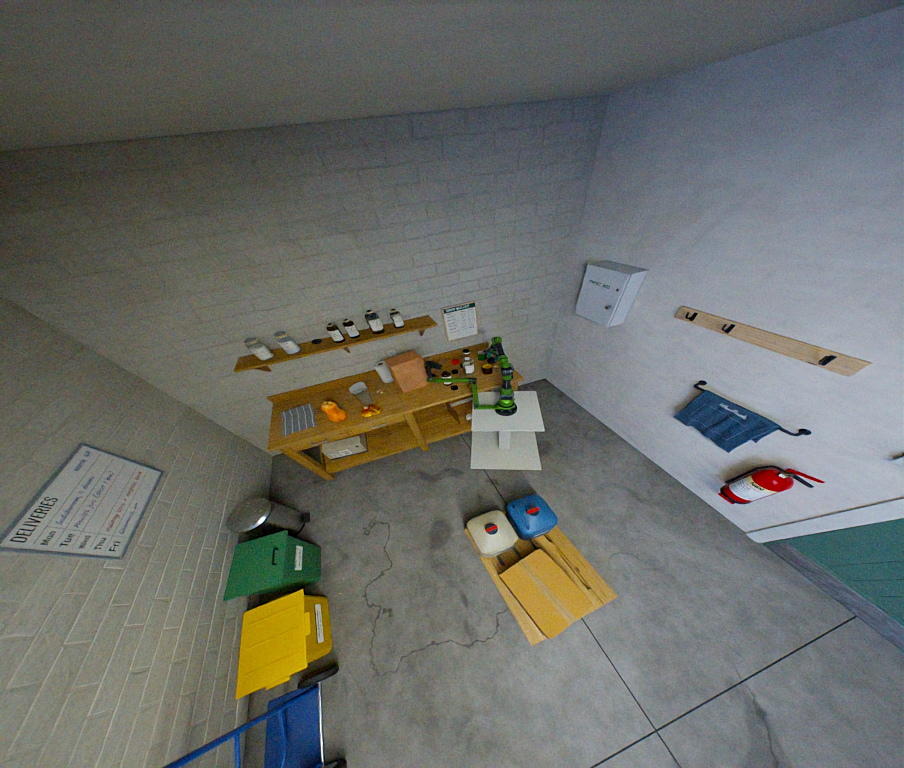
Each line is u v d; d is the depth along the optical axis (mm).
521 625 1561
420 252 1780
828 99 914
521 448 2629
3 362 1201
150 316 1569
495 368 2381
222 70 609
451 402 2671
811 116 956
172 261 1416
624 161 1545
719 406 1592
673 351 1783
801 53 920
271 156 1243
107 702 1027
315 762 1292
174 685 1235
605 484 2273
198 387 2007
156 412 1809
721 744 1250
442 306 2144
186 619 1405
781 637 1491
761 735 1257
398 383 2259
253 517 1871
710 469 1924
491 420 2062
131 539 1329
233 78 657
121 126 912
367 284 1826
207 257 1447
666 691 1386
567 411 2960
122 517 1341
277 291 1681
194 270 1471
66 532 1130
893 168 867
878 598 1403
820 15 749
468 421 2726
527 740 1313
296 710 1461
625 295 1797
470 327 2388
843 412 1209
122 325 1560
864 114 870
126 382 1708
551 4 518
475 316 2312
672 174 1377
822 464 1355
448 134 1381
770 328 1303
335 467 2489
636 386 2187
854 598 1488
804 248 1101
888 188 889
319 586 1909
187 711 1236
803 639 1477
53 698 919
